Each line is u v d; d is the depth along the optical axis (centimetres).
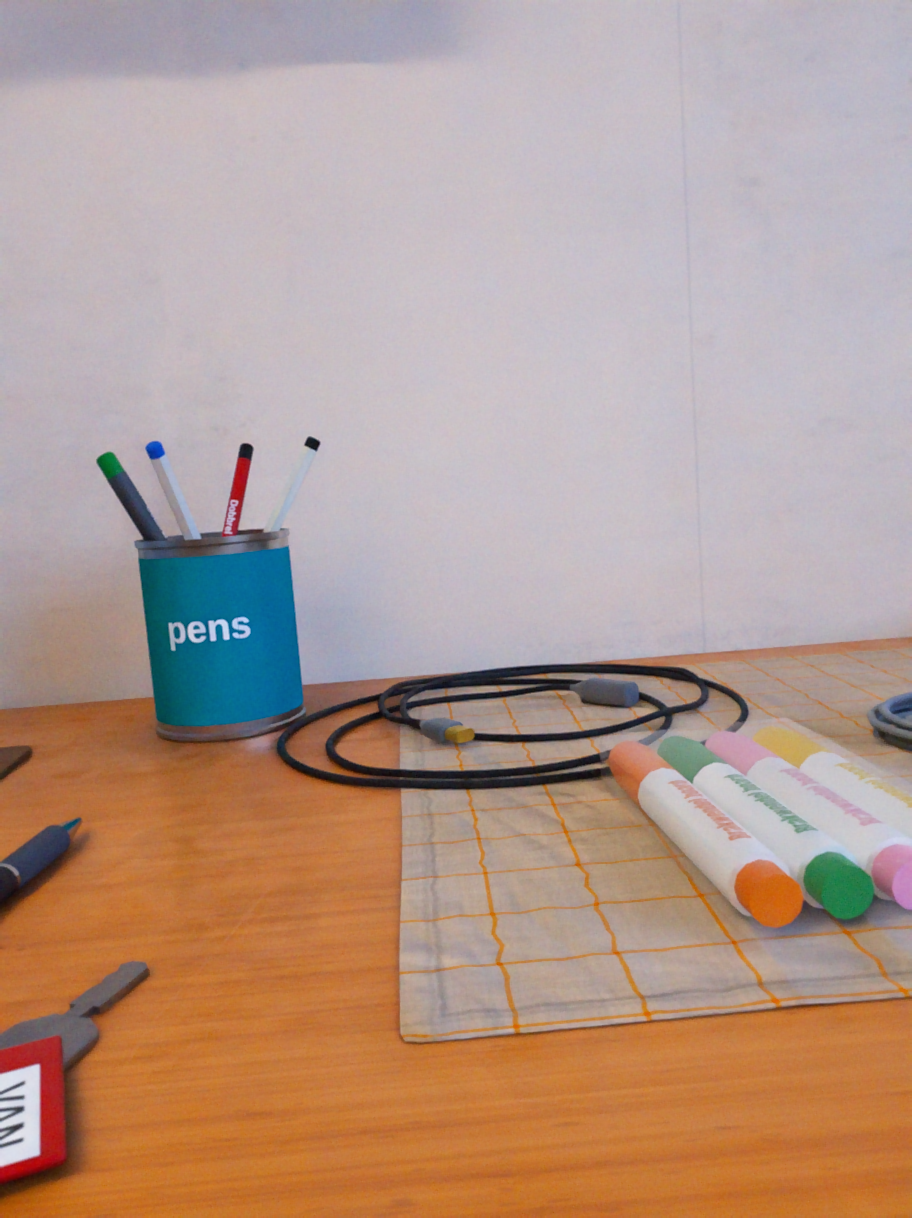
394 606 64.4
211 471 62.9
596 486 64.0
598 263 62.3
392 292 62.0
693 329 63.0
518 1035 22.0
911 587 65.6
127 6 59.5
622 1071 20.4
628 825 33.9
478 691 56.5
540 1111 19.4
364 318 62.1
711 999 22.7
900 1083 19.5
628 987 23.5
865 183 62.4
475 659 65.0
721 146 61.7
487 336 62.6
